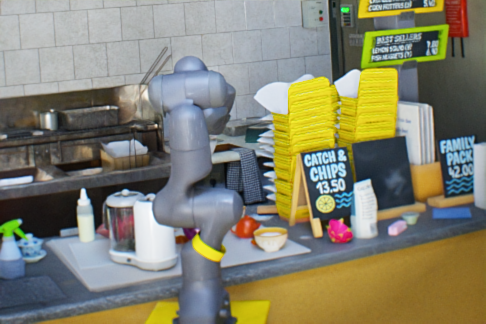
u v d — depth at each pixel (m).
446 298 3.406
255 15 5.952
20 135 5.088
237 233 3.432
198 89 2.538
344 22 7.845
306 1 6.006
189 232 3.347
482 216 3.495
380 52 4.056
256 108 5.948
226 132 5.638
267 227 3.596
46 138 5.106
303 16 6.052
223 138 5.560
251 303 2.716
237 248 3.304
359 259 3.249
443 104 6.732
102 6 5.546
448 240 3.409
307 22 6.010
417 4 4.139
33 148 5.106
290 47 6.051
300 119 3.596
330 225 3.314
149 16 5.665
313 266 3.145
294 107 3.589
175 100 2.539
